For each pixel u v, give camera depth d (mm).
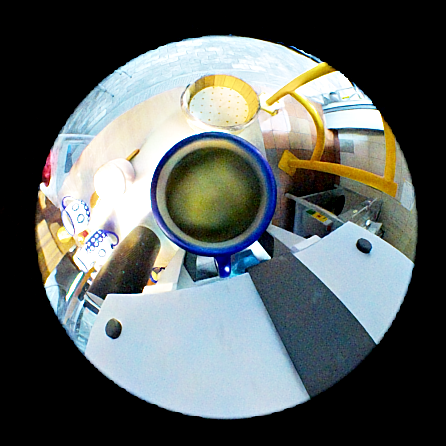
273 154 929
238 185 128
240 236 76
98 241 160
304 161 739
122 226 220
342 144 739
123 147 135
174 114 133
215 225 139
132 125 116
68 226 97
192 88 84
